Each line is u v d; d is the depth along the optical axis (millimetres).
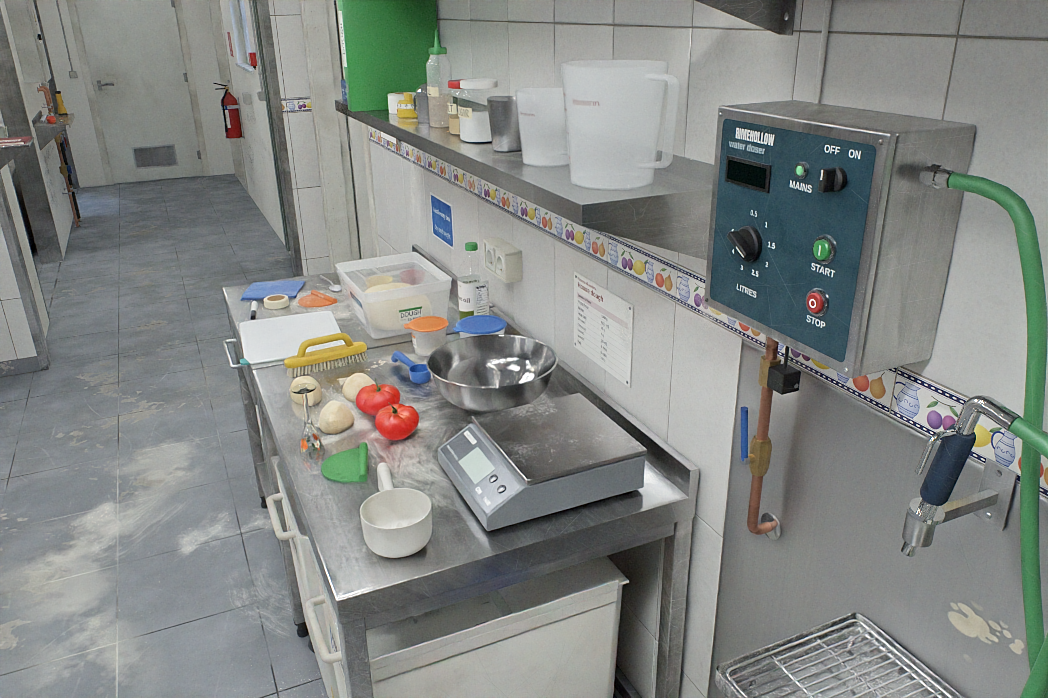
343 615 1329
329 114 4388
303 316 2489
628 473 1554
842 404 1194
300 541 1877
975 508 966
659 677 1766
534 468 1494
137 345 4642
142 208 7818
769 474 1379
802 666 1168
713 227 1177
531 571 1476
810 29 1121
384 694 1530
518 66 1989
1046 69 841
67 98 8444
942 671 1112
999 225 919
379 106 2434
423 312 2390
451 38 2365
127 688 2301
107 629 2522
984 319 958
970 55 915
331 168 4493
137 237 6832
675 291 1541
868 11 1029
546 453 1542
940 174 887
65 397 4036
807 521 1312
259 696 2266
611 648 1754
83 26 8283
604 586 1661
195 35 8722
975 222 946
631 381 1756
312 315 2496
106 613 2589
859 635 1190
